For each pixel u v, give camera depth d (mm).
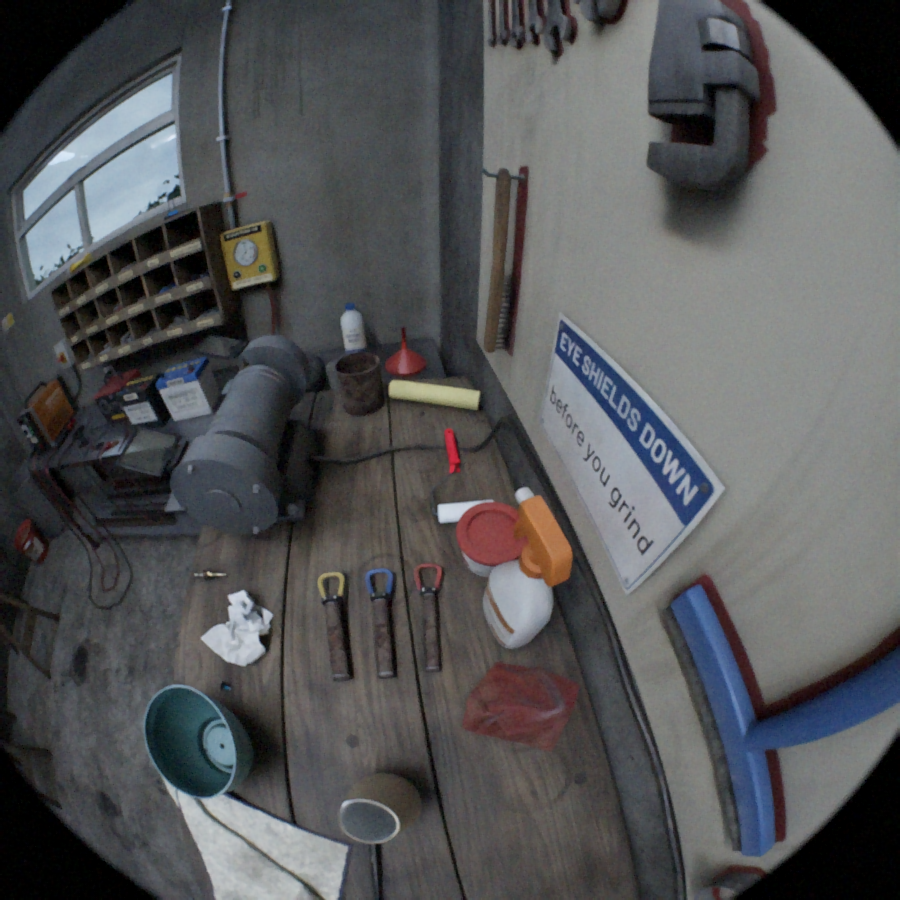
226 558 513
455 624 453
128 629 1004
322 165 873
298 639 422
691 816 91
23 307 630
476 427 785
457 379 938
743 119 57
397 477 671
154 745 180
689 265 158
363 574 513
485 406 825
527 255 403
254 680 360
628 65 110
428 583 504
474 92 459
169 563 1346
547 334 392
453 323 1104
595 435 310
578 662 398
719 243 127
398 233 1114
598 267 259
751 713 92
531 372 462
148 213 779
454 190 800
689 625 160
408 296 1299
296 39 459
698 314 162
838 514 75
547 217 325
